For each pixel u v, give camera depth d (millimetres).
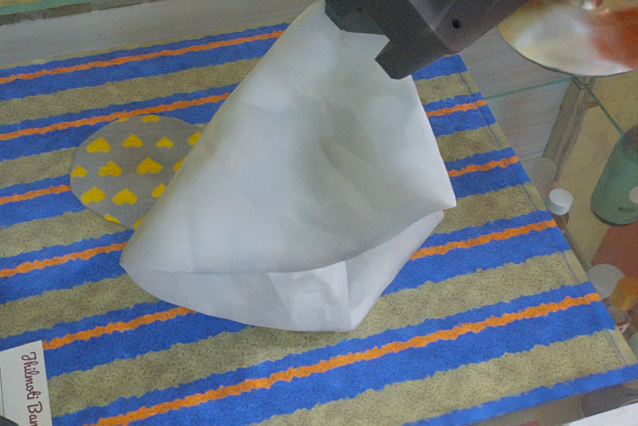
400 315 457
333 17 331
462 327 453
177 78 572
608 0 609
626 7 608
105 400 423
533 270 478
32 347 439
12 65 575
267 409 421
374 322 454
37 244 482
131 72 574
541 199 511
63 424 415
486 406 425
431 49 212
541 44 589
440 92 569
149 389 427
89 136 536
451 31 210
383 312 458
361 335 448
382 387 430
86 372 432
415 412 422
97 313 454
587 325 456
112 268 472
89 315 453
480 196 511
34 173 515
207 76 574
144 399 423
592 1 599
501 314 459
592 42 587
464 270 477
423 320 455
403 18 210
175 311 455
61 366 434
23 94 558
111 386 427
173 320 452
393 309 459
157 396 424
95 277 468
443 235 492
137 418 417
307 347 443
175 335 446
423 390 429
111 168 516
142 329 448
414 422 418
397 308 460
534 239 492
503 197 511
